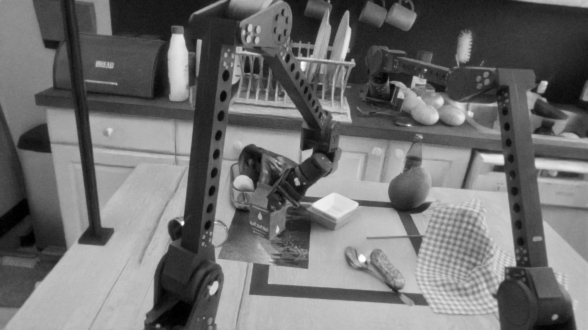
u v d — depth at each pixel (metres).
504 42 1.907
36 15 1.876
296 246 1.037
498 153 1.485
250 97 1.606
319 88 1.784
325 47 1.420
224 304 0.839
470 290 0.920
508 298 0.665
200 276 0.602
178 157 1.520
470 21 1.875
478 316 0.875
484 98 0.788
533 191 0.678
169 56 1.425
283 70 0.698
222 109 0.564
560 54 1.921
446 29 1.891
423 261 1.018
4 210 2.173
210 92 0.546
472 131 1.491
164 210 1.132
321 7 1.659
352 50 1.941
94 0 1.895
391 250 1.060
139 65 1.474
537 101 1.773
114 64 1.472
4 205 2.169
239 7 0.584
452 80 0.813
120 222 1.063
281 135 1.469
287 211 1.185
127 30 1.936
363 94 1.332
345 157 1.496
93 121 1.470
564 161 1.472
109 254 0.946
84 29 1.901
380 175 1.526
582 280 1.022
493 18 1.867
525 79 0.710
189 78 1.804
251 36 0.536
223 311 0.821
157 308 0.640
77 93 0.847
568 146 1.436
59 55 1.473
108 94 1.492
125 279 0.878
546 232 1.214
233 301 0.848
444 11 1.861
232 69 0.560
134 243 0.990
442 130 1.470
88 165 0.908
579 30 1.877
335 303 0.870
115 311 0.797
